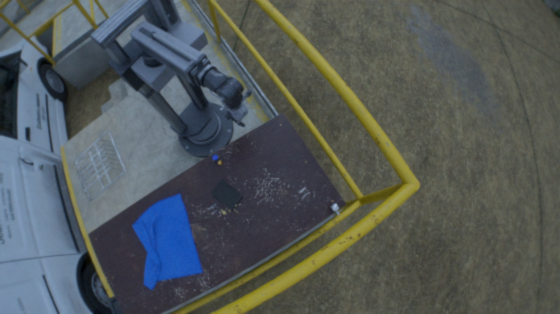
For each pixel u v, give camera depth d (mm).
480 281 2122
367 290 2151
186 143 1875
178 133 1782
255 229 983
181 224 975
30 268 1058
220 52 2202
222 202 1000
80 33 2358
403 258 2248
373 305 2099
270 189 1034
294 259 2249
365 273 2207
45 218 1444
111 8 2481
